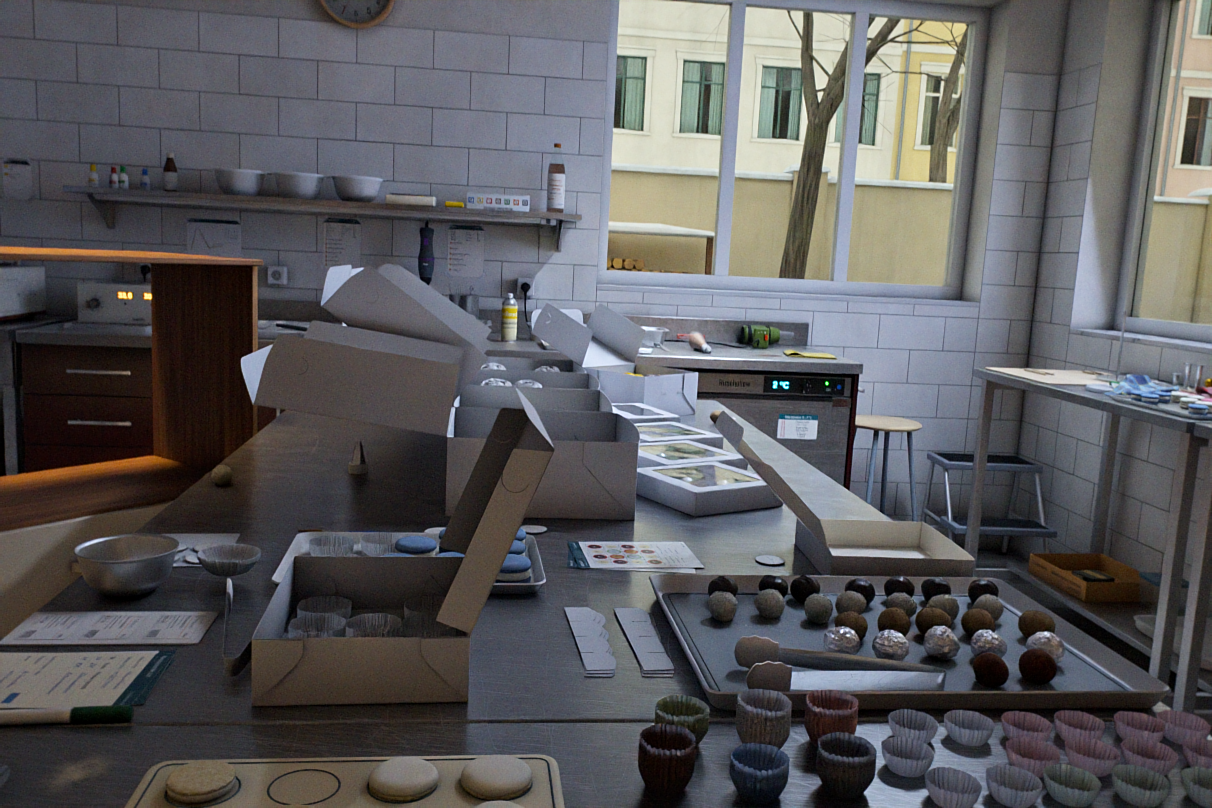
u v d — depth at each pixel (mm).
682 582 1108
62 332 3476
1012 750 771
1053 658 936
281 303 4196
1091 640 980
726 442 2032
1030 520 4343
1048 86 4435
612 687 861
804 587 1077
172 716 773
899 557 1166
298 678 796
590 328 2579
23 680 818
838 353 4511
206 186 4111
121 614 967
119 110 4035
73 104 4011
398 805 662
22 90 3984
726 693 815
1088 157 4202
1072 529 4227
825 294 4621
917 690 871
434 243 4244
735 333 4428
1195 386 3241
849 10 4478
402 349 1581
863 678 860
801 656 895
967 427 4631
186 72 4039
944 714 843
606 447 1381
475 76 4163
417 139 4174
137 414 3565
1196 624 2673
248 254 4168
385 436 1917
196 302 2147
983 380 3822
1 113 3988
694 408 2370
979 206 4584
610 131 4442
